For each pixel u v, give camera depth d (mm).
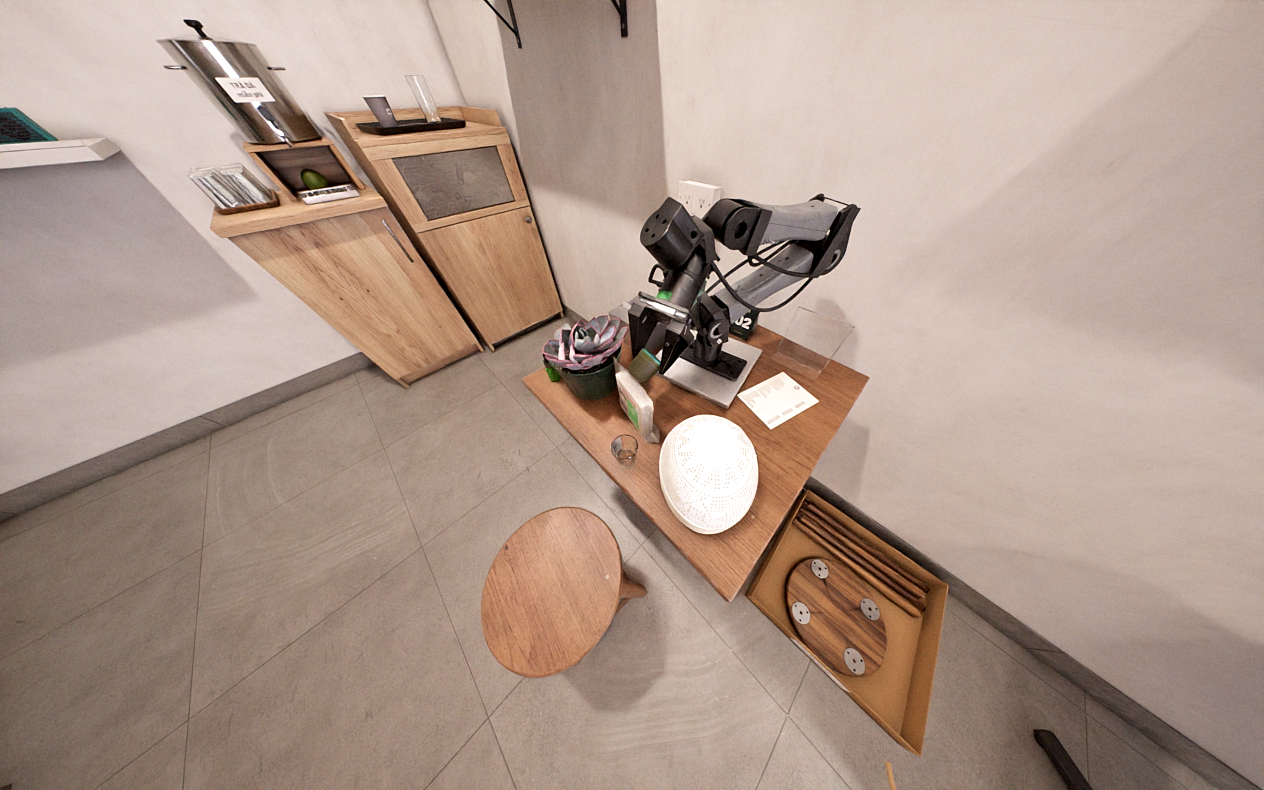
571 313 1837
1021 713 724
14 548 986
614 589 545
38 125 725
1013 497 610
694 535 404
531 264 1534
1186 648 545
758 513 425
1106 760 674
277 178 939
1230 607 471
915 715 696
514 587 547
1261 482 383
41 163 694
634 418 499
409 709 731
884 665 781
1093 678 709
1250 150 281
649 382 608
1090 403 453
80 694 751
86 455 1100
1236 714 548
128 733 706
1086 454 490
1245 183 291
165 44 740
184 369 1154
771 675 771
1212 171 299
